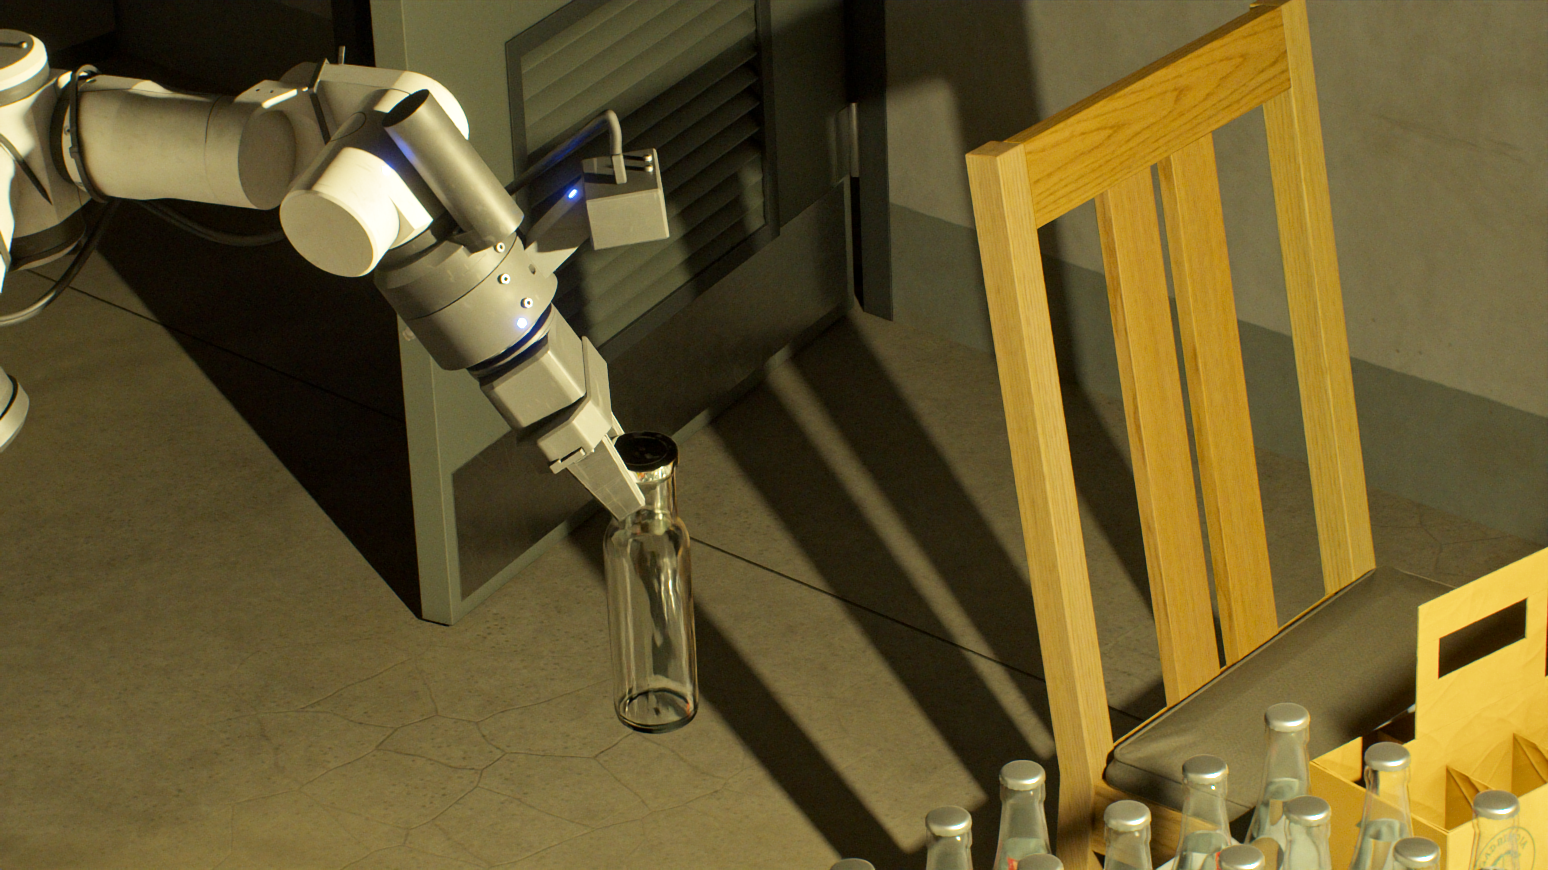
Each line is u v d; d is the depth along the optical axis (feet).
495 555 16.918
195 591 17.146
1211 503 13.339
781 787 15.652
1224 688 13.165
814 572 17.071
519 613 16.877
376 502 17.754
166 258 19.991
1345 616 13.489
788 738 15.955
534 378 8.843
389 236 8.662
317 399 18.623
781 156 18.336
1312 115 13.416
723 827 15.429
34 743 16.154
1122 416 18.162
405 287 8.760
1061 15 17.802
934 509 17.497
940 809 9.199
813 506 17.563
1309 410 13.723
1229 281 13.239
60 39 21.957
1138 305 12.915
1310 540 17.134
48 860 15.427
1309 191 13.447
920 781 15.649
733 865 15.205
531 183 16.792
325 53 21.178
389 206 8.645
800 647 16.548
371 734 16.107
